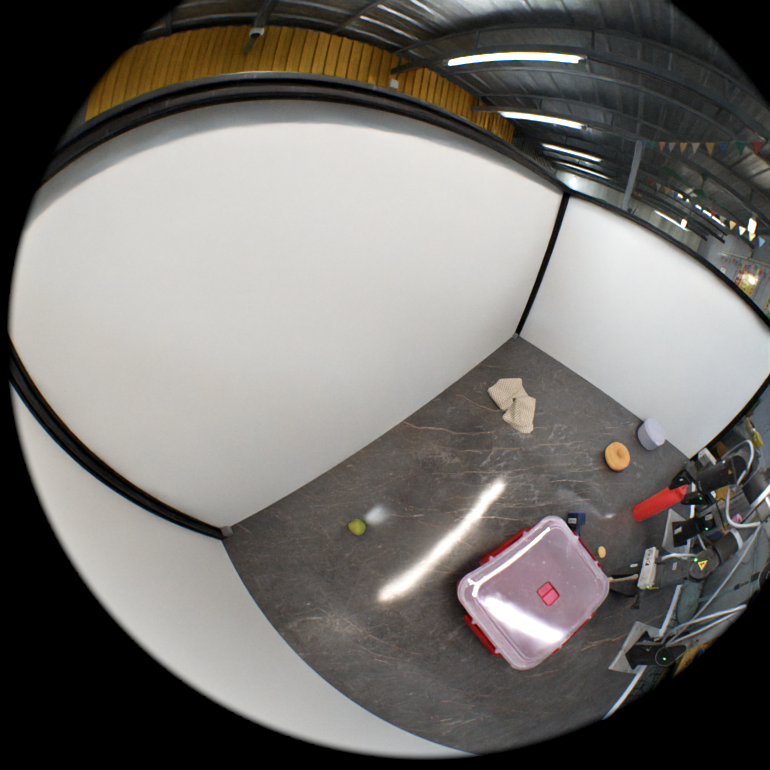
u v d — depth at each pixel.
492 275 0.521
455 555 0.340
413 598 0.261
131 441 0.105
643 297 0.549
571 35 0.466
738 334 0.289
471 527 0.390
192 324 0.144
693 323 0.428
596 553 0.304
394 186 0.228
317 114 0.126
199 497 0.204
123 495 0.076
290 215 0.170
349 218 0.215
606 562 0.284
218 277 0.148
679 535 0.244
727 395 0.342
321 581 0.258
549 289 0.798
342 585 0.261
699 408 0.445
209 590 0.107
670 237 0.402
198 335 0.153
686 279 0.413
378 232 0.251
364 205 0.218
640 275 0.534
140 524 0.078
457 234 0.353
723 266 1.958
